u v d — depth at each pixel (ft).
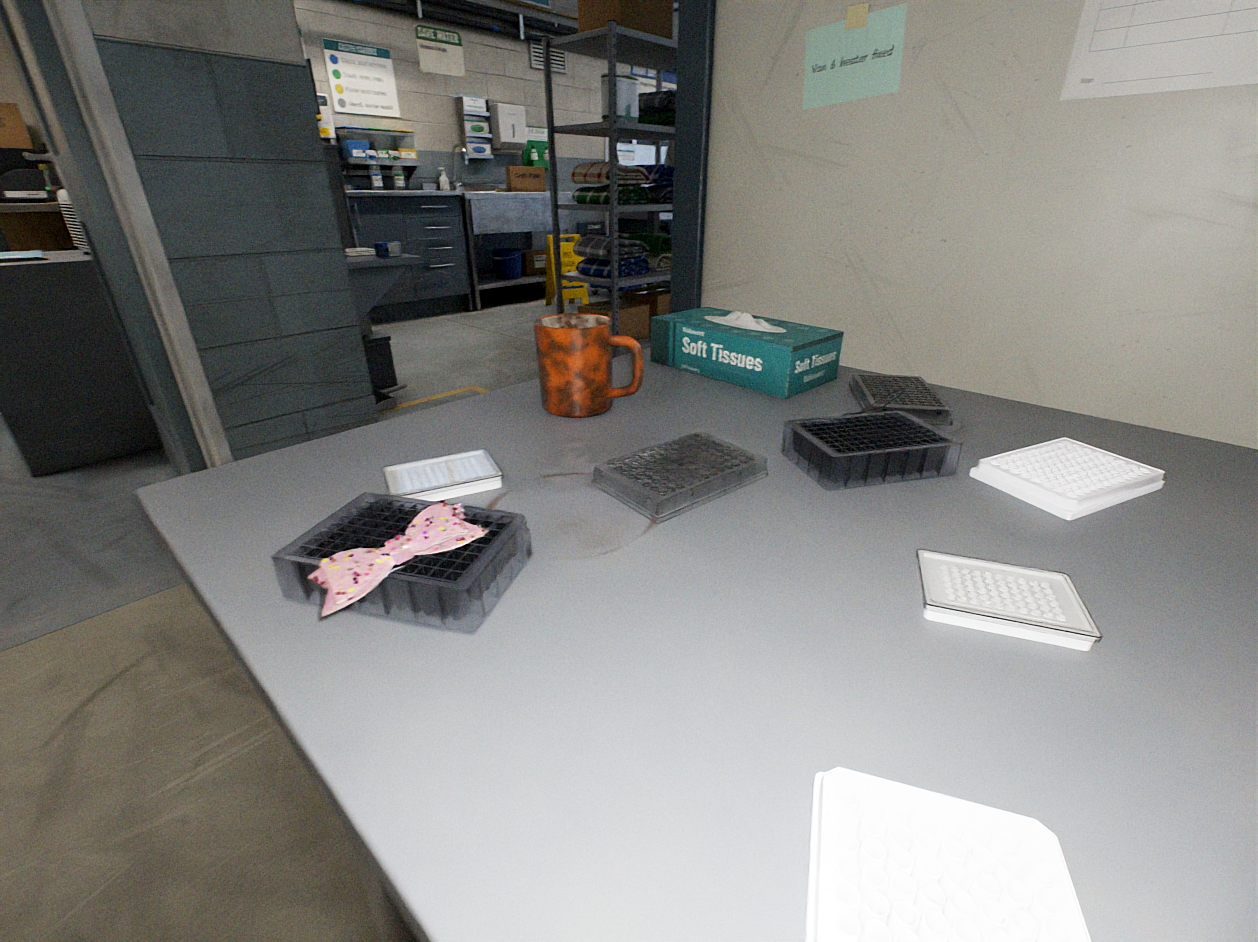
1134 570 1.247
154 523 1.405
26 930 2.708
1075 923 0.608
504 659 1.002
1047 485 1.516
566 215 17.155
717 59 2.835
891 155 2.463
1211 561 1.279
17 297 6.337
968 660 1.007
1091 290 2.164
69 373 6.822
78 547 5.548
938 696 0.935
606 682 0.957
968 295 2.438
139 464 7.189
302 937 2.689
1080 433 1.943
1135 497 1.542
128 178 3.901
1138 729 0.880
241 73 4.167
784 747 0.848
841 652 1.022
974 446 1.840
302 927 2.725
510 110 16.566
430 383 10.183
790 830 0.739
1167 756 0.839
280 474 1.634
